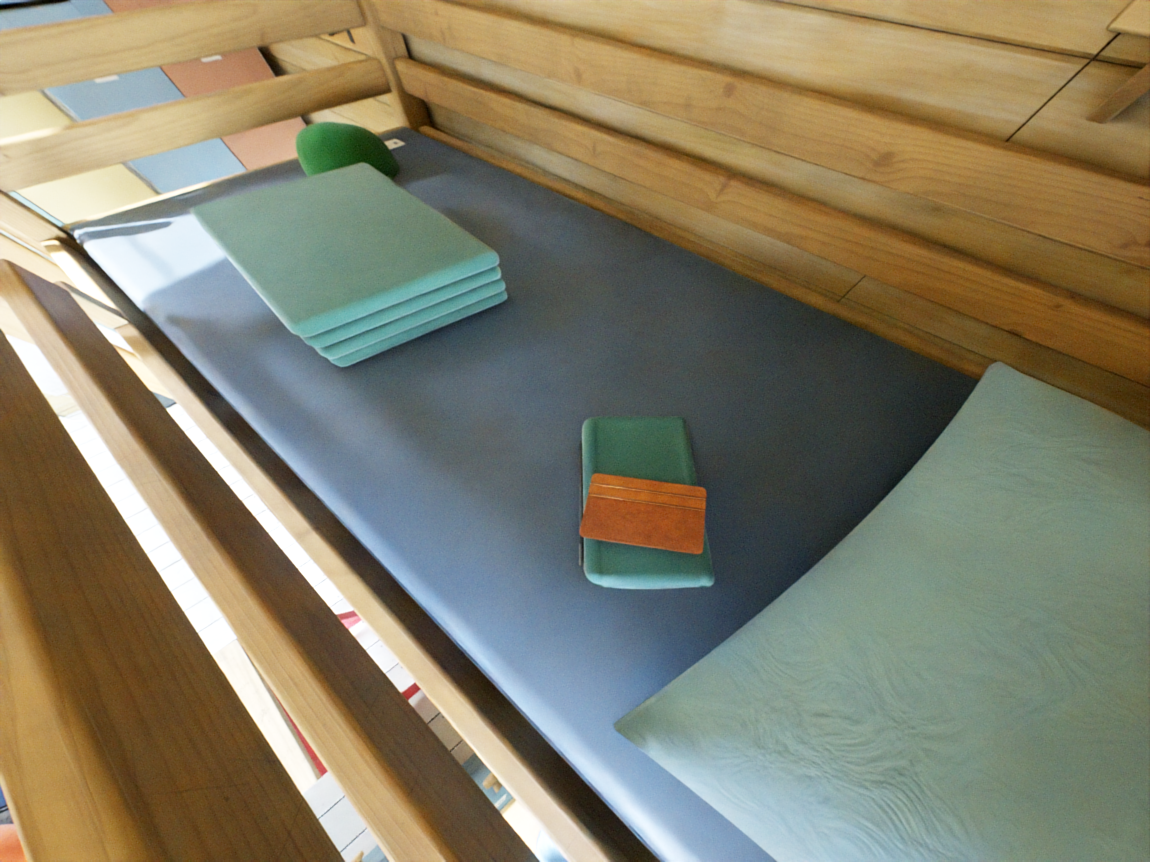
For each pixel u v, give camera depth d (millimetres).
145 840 129
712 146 603
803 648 280
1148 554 271
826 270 639
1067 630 249
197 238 699
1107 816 204
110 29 608
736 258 732
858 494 445
